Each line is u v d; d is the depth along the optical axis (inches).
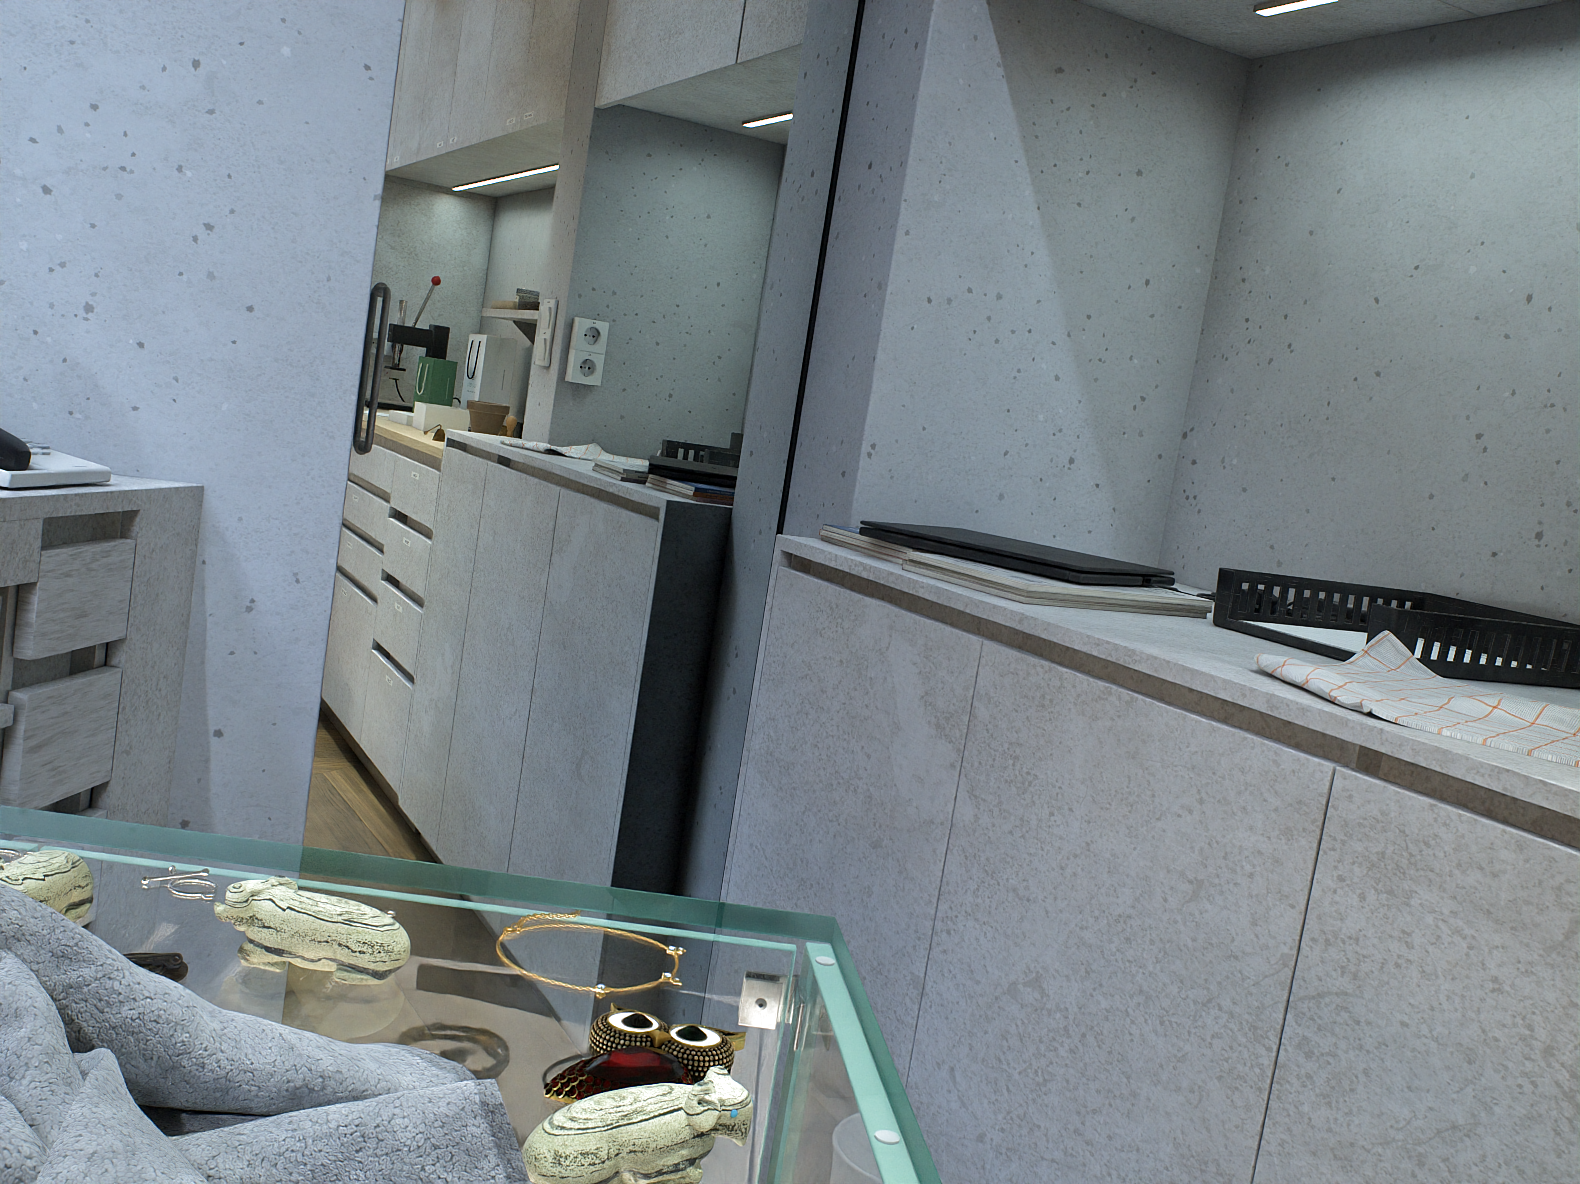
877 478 82.63
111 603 61.48
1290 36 83.13
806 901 74.27
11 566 54.46
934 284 82.14
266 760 70.71
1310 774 47.25
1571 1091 38.87
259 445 68.20
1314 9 77.84
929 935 64.76
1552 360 70.03
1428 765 43.48
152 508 63.40
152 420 66.07
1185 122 87.65
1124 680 58.02
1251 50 86.99
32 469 57.44
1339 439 80.69
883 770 69.08
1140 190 87.07
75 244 63.60
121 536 62.68
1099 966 55.10
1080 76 83.98
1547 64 71.55
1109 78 84.84
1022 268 84.44
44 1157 10.41
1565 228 70.01
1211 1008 50.09
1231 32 84.10
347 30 66.87
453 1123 12.71
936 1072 63.47
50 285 63.45
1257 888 48.77
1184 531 90.50
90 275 64.04
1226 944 49.74
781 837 77.05
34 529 55.46
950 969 63.21
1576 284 69.28
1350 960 45.31
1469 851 42.07
